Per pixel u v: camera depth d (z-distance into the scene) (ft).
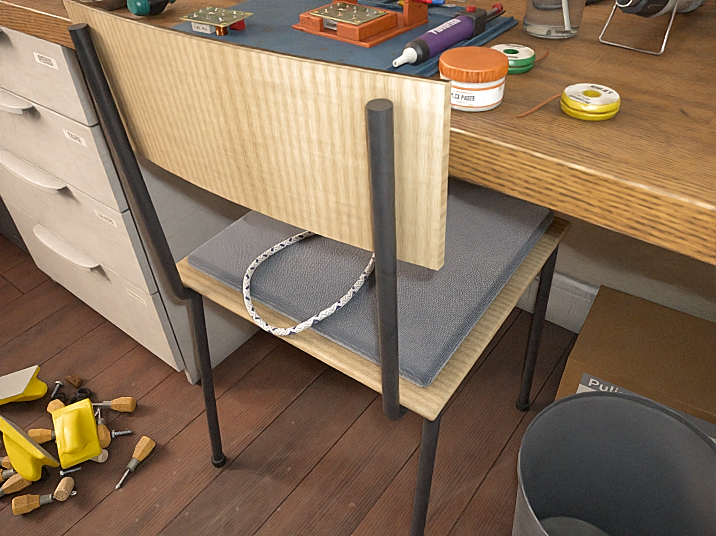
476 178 1.326
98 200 2.943
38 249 4.205
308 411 3.605
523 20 1.882
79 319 4.315
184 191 3.103
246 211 3.570
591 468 2.748
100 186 2.805
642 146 1.203
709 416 2.776
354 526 3.025
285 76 1.248
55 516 3.110
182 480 3.263
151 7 2.033
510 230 2.468
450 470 3.258
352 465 3.304
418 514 2.282
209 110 1.475
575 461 2.729
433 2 1.722
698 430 2.299
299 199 1.495
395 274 1.436
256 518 3.076
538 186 1.234
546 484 2.796
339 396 3.688
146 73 1.563
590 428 2.585
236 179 1.601
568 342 3.975
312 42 1.742
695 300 3.382
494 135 1.260
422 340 1.994
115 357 4.008
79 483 3.262
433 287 2.203
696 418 2.826
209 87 1.416
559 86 1.456
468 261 2.316
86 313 4.364
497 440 3.397
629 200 1.120
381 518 3.054
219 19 1.820
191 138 1.615
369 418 3.550
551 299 4.016
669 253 3.327
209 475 3.283
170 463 3.350
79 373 3.904
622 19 1.867
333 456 3.354
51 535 3.027
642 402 2.437
